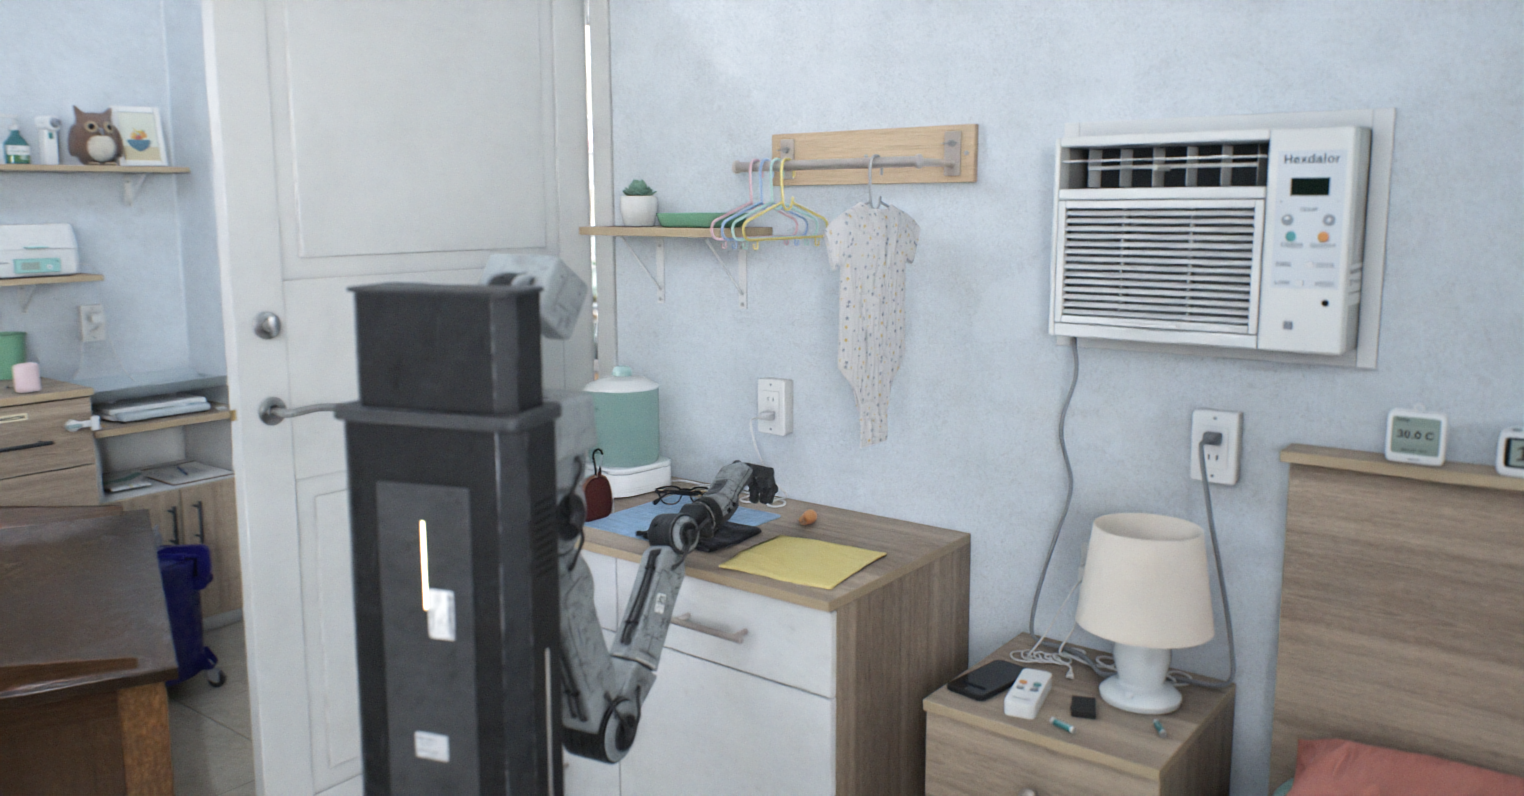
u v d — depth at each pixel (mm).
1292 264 1718
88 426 3349
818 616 1876
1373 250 1744
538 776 1427
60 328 3743
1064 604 1974
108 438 3864
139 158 3805
